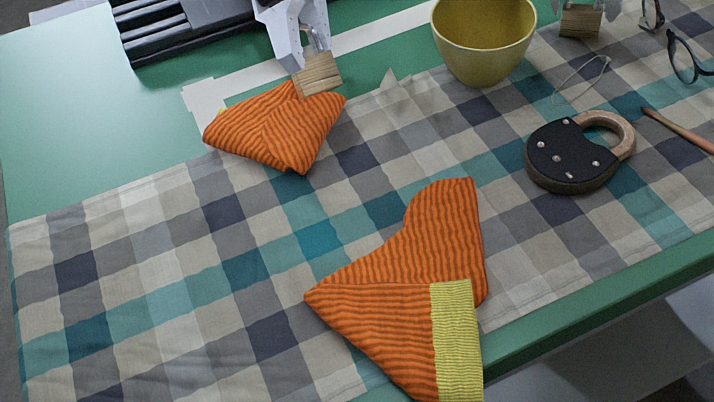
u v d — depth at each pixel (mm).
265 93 698
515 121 669
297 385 511
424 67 732
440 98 698
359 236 595
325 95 680
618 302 538
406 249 574
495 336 525
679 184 604
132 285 580
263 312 553
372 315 529
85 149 692
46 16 854
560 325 527
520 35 697
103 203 642
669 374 970
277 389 510
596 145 619
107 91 747
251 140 655
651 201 595
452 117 680
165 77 755
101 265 596
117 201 642
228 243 601
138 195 645
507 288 550
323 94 681
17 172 678
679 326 1016
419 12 795
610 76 700
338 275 565
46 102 743
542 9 781
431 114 685
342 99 684
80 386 523
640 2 774
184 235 610
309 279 570
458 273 549
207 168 660
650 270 552
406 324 525
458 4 709
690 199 593
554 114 671
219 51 777
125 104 731
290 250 590
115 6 828
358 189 629
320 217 611
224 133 663
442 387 496
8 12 2091
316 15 646
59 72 775
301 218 612
